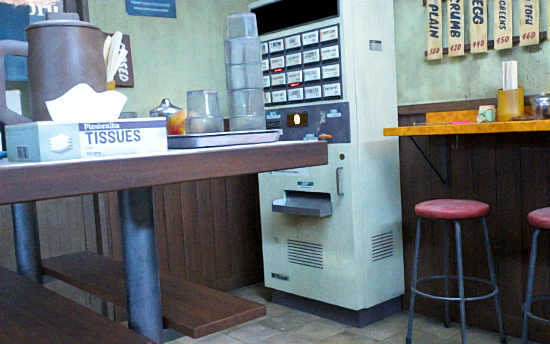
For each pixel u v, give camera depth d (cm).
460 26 239.6
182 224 309.2
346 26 243.8
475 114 239.7
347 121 246.5
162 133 80.5
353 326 259.7
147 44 292.3
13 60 267.9
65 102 75.5
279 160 90.9
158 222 298.9
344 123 247.9
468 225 249.0
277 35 274.7
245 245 338.4
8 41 85.2
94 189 70.5
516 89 215.7
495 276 229.1
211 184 321.1
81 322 99.2
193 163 80.1
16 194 64.3
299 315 280.1
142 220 94.0
